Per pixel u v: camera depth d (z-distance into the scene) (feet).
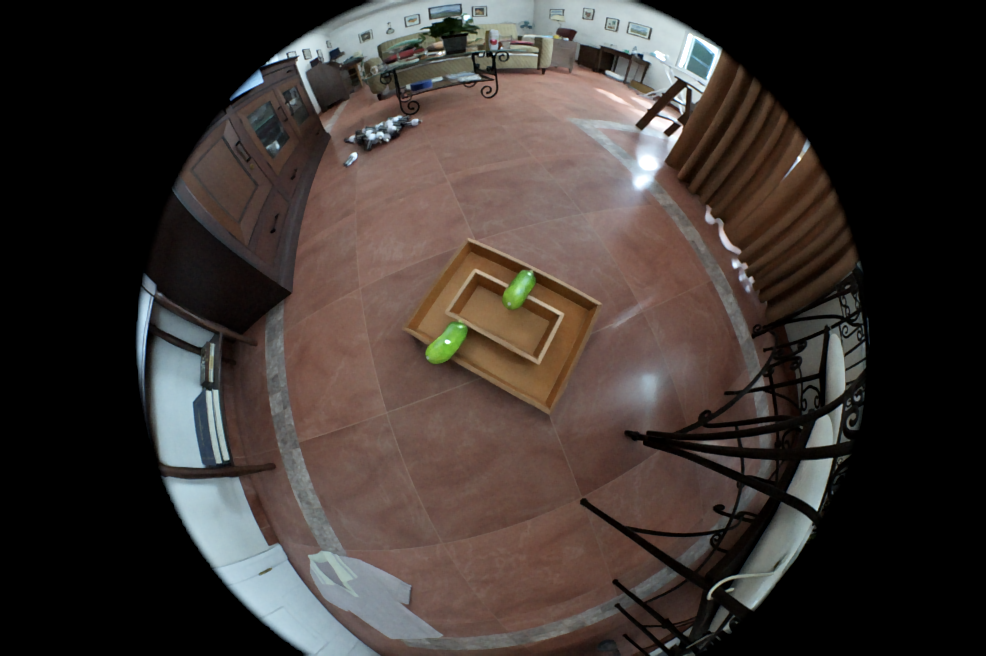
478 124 2.898
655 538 1.462
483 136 2.760
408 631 1.033
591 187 2.446
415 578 1.378
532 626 1.179
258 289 1.688
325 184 2.616
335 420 1.762
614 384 1.862
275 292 1.890
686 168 2.303
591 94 3.817
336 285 2.094
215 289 1.101
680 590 1.118
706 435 0.929
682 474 1.630
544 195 2.375
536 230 2.234
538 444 1.749
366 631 0.895
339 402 1.804
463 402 1.828
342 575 1.231
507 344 1.770
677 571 0.462
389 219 2.298
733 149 1.240
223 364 1.632
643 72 4.136
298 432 1.708
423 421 1.786
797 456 0.229
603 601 1.257
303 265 2.184
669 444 1.225
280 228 1.902
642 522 1.530
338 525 1.483
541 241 2.199
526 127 2.866
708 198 2.258
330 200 2.475
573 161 2.594
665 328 1.989
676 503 1.552
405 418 1.789
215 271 0.959
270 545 1.033
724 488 1.526
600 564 1.428
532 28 5.044
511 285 1.712
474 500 1.631
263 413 1.724
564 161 2.585
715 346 1.947
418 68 3.145
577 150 2.690
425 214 2.300
